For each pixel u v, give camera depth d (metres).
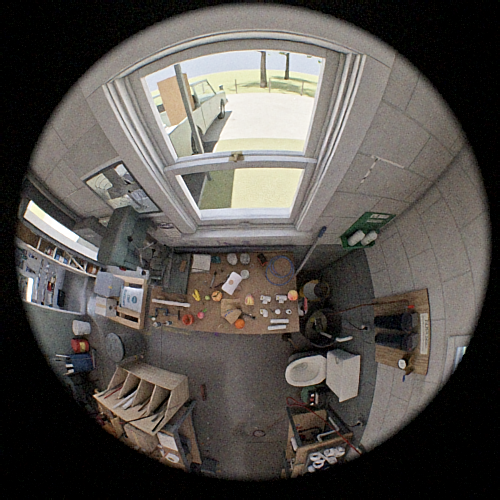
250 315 0.953
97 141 0.243
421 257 0.483
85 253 1.548
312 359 1.182
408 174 0.370
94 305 1.716
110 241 0.448
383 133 0.265
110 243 0.444
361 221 0.744
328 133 0.342
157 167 0.440
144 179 0.440
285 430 0.937
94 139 0.231
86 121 0.157
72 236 2.504
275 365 1.473
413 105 0.128
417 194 0.455
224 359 1.521
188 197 0.646
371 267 0.955
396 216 0.669
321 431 0.740
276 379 1.380
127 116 0.232
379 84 0.130
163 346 1.557
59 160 0.197
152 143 0.385
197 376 1.393
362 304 0.928
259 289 1.031
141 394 0.828
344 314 1.282
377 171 0.409
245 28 0.077
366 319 0.927
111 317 1.562
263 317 0.944
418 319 0.419
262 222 0.858
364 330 0.877
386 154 0.329
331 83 0.223
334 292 1.553
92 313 1.637
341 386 0.744
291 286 1.032
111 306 1.542
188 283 1.058
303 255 1.339
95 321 1.577
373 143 0.310
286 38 0.114
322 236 0.956
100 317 1.631
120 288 1.729
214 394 1.275
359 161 0.389
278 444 0.779
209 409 1.145
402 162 0.332
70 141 0.172
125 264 0.518
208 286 1.048
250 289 1.033
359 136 0.292
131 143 0.294
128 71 0.112
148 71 0.157
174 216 0.687
